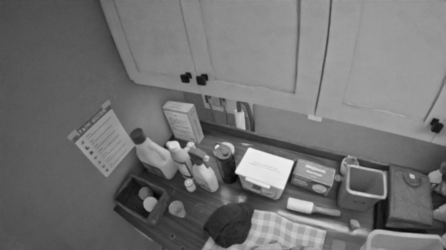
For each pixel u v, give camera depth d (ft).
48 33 1.341
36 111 1.408
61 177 1.767
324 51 1.190
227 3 1.271
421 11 0.712
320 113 1.534
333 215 2.160
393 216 1.722
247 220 2.267
